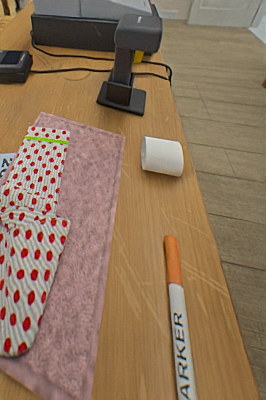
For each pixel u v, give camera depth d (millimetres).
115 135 381
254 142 1411
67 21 585
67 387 178
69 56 599
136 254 251
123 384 181
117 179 318
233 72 2044
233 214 1069
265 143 1405
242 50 2381
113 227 269
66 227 254
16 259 221
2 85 500
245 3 2694
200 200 299
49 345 195
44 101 457
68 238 259
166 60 2211
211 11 2802
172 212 286
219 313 214
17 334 191
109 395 177
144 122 411
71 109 439
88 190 305
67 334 200
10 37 698
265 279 878
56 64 571
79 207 287
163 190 309
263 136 1449
